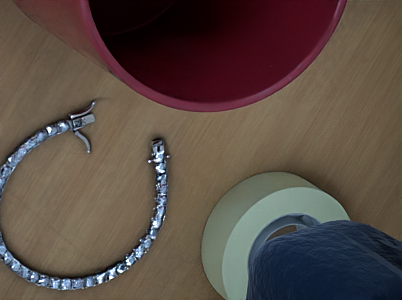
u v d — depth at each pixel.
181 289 0.435
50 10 0.327
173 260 0.431
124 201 0.418
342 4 0.318
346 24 0.434
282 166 0.438
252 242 0.418
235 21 0.363
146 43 0.383
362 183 0.452
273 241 0.110
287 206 0.420
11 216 0.405
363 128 0.446
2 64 0.391
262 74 0.326
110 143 0.411
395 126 0.451
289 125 0.435
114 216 0.418
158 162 0.417
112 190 0.416
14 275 0.410
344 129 0.444
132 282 0.427
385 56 0.443
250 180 0.431
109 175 0.414
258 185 0.425
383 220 0.459
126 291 0.427
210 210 0.431
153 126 0.416
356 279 0.103
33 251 0.411
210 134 0.424
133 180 0.418
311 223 0.436
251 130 0.430
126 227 0.421
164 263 0.430
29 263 0.411
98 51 0.298
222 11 0.374
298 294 0.105
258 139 0.432
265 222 0.418
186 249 0.432
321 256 0.106
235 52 0.347
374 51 0.440
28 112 0.398
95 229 0.417
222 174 0.430
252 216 0.416
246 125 0.429
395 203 0.459
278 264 0.108
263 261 0.109
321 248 0.108
